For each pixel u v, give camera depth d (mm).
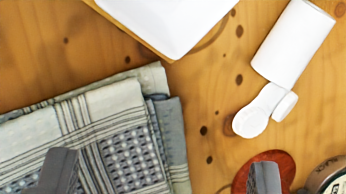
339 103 688
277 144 665
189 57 543
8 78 463
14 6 439
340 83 672
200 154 609
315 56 630
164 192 575
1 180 474
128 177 549
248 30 565
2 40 446
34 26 454
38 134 469
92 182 532
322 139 703
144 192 567
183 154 572
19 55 459
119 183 548
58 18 461
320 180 707
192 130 588
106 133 509
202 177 627
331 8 609
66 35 471
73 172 242
